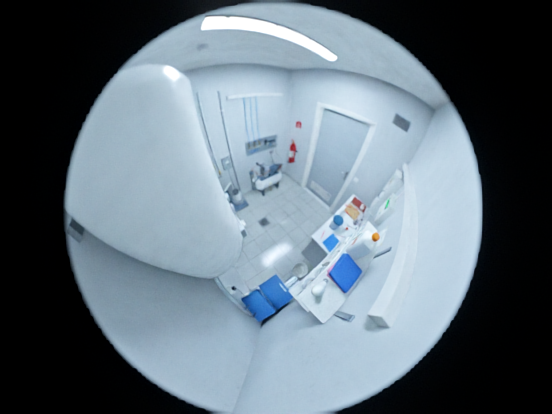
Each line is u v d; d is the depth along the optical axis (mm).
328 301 396
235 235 468
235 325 498
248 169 2449
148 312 110
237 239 493
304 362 153
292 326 497
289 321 598
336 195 2279
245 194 2861
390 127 690
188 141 150
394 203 661
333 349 155
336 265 472
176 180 147
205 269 333
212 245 306
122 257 126
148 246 127
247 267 1884
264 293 1002
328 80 861
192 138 159
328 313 360
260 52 441
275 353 274
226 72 733
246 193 2881
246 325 607
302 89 1287
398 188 747
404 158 736
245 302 839
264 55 522
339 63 432
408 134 519
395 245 365
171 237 169
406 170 583
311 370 103
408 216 295
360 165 1423
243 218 2465
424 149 333
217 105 1107
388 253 385
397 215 535
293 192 2910
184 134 134
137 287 131
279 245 2136
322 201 2758
